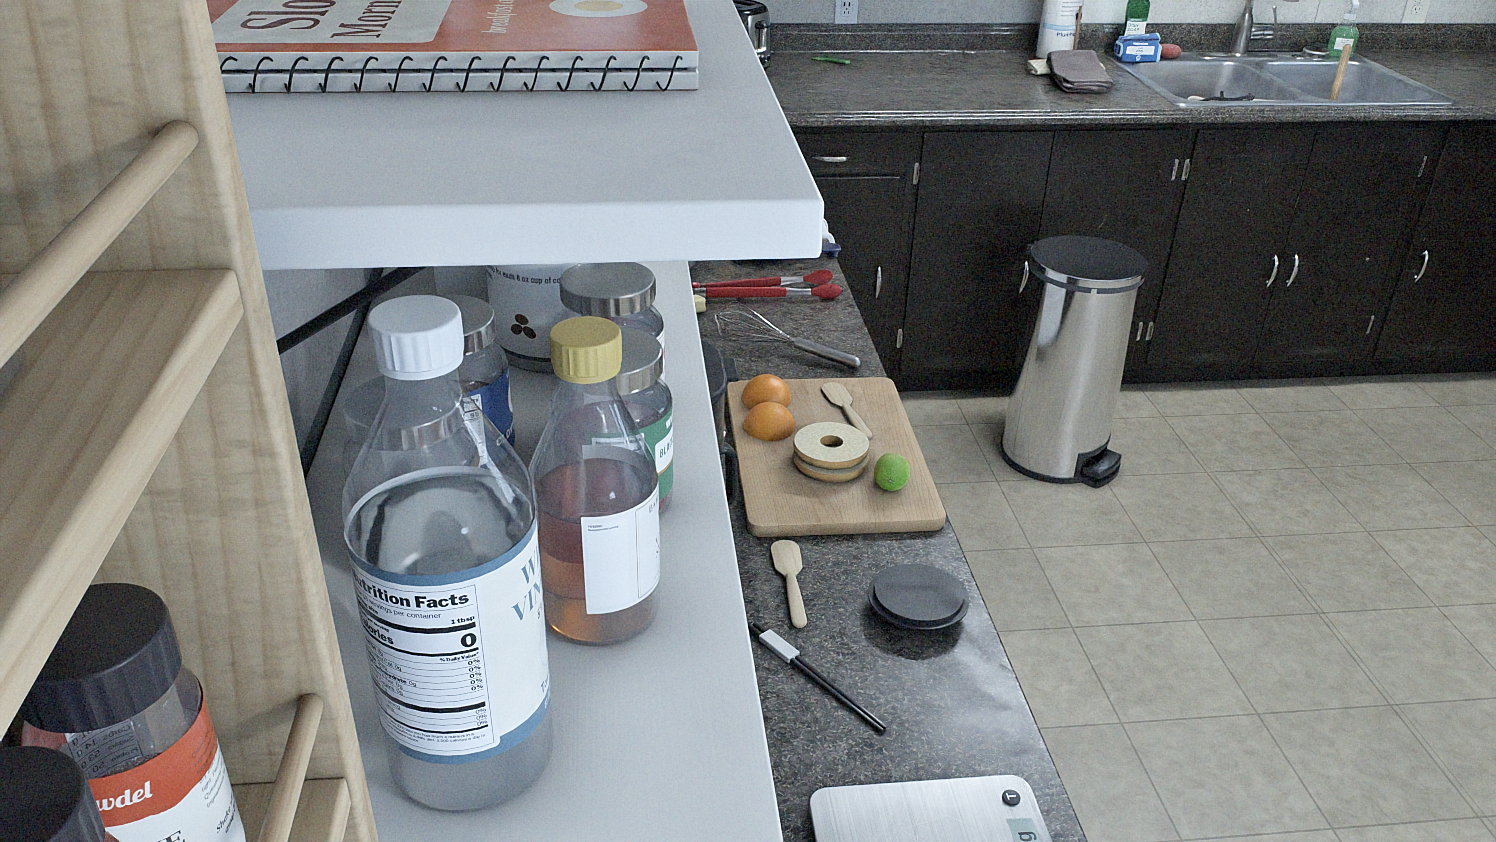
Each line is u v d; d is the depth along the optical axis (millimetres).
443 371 443
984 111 3165
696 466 779
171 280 302
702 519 729
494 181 369
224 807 350
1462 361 3889
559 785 548
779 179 377
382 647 487
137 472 242
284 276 730
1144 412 3636
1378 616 2837
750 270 2236
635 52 450
